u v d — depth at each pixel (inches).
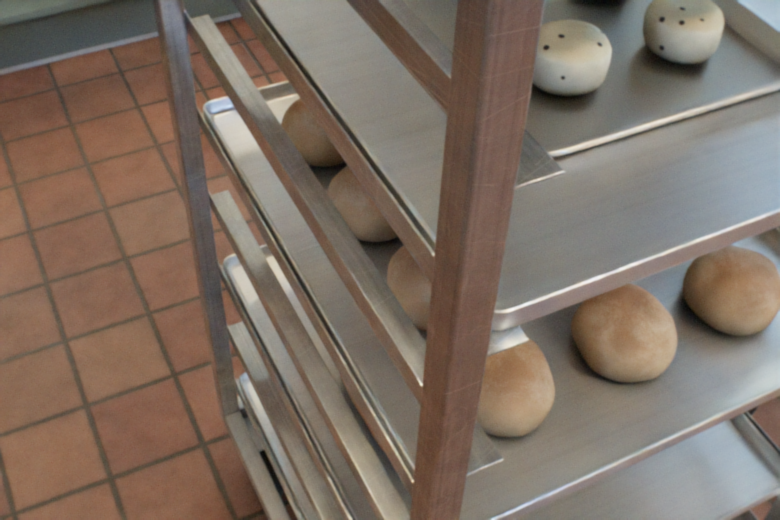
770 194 23.37
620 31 28.28
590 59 24.71
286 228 35.32
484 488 27.92
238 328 50.19
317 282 33.47
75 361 63.50
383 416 28.85
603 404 30.16
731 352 31.80
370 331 31.99
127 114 82.52
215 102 39.74
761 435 39.86
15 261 69.78
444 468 21.95
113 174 76.91
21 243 71.11
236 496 56.83
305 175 30.61
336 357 30.75
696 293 32.19
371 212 33.87
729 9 28.89
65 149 78.98
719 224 22.53
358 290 26.34
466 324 18.30
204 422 60.46
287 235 35.07
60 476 57.29
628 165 23.96
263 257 40.94
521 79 14.45
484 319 18.47
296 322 38.45
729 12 28.90
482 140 14.98
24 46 85.67
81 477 57.31
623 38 28.01
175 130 39.74
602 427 29.54
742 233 21.94
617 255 21.69
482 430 23.99
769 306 31.32
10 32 84.11
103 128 81.07
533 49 14.13
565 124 24.96
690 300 32.57
